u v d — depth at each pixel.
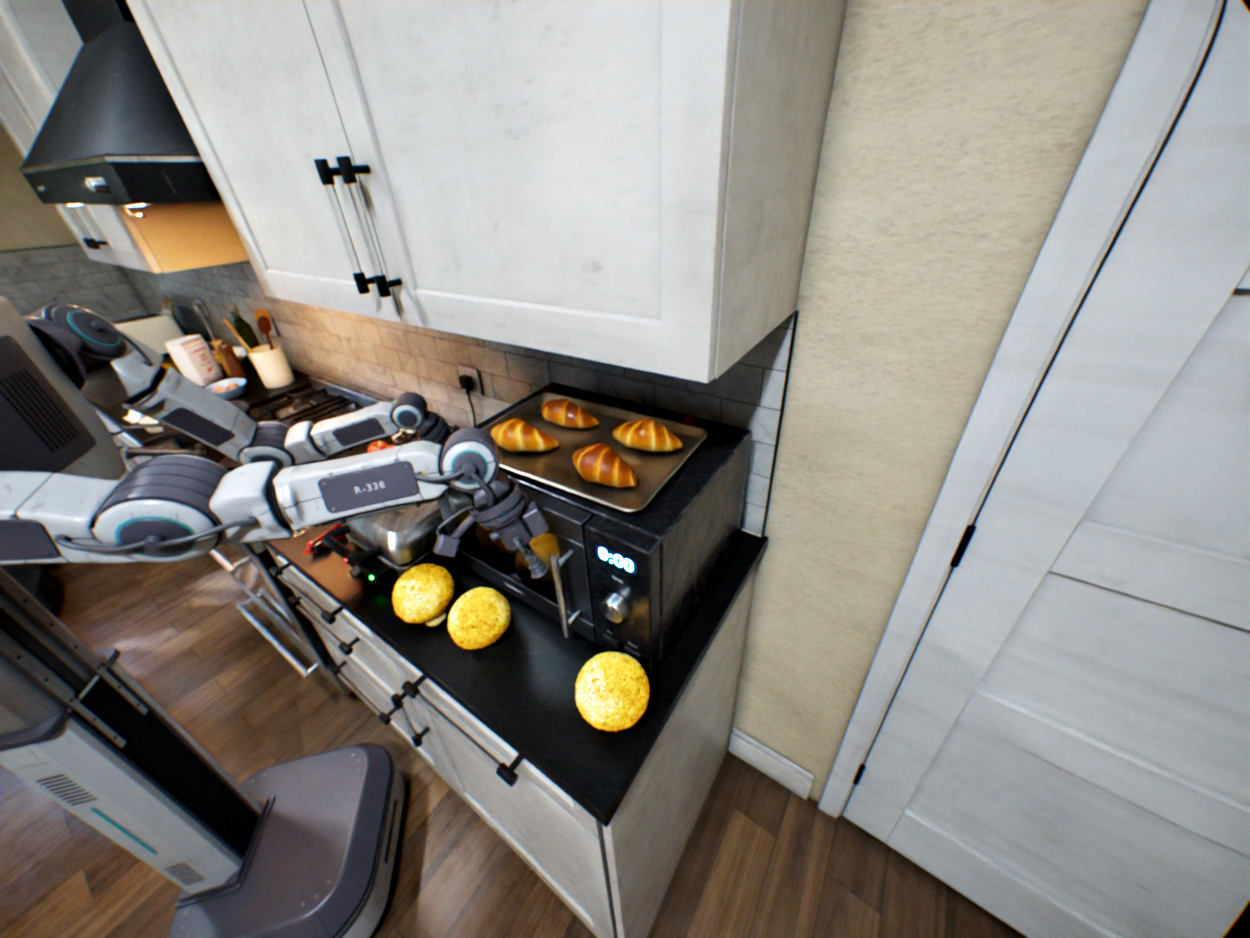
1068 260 0.570
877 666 1.015
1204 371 0.574
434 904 1.266
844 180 0.667
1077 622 0.777
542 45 0.486
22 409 0.626
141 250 1.556
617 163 0.496
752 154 0.482
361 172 0.713
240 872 1.136
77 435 0.691
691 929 1.192
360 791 1.265
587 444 0.863
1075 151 0.540
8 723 0.774
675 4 0.398
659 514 0.684
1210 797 0.777
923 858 1.239
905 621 0.924
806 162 0.627
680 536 0.698
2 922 1.319
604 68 0.460
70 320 0.739
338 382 1.935
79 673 0.848
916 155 0.613
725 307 0.531
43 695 0.791
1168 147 0.507
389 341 1.587
